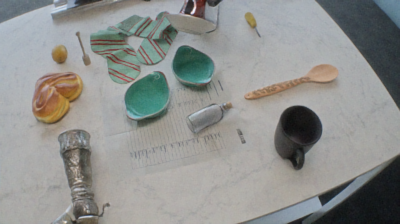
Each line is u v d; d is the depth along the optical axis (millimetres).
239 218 492
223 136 593
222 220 490
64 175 531
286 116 542
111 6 870
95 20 826
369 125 611
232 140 587
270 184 531
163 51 734
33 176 524
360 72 717
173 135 593
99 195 511
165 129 601
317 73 695
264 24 817
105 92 657
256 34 787
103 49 740
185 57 699
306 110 526
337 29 829
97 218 462
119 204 503
